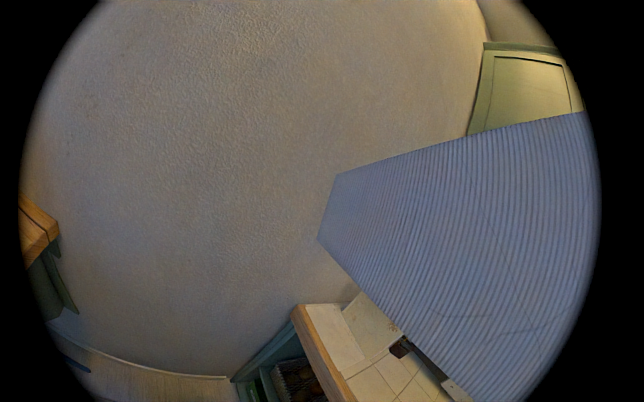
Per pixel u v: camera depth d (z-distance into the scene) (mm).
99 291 128
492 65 245
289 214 243
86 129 67
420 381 193
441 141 334
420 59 210
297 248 277
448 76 256
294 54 150
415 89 236
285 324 385
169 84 110
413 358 273
